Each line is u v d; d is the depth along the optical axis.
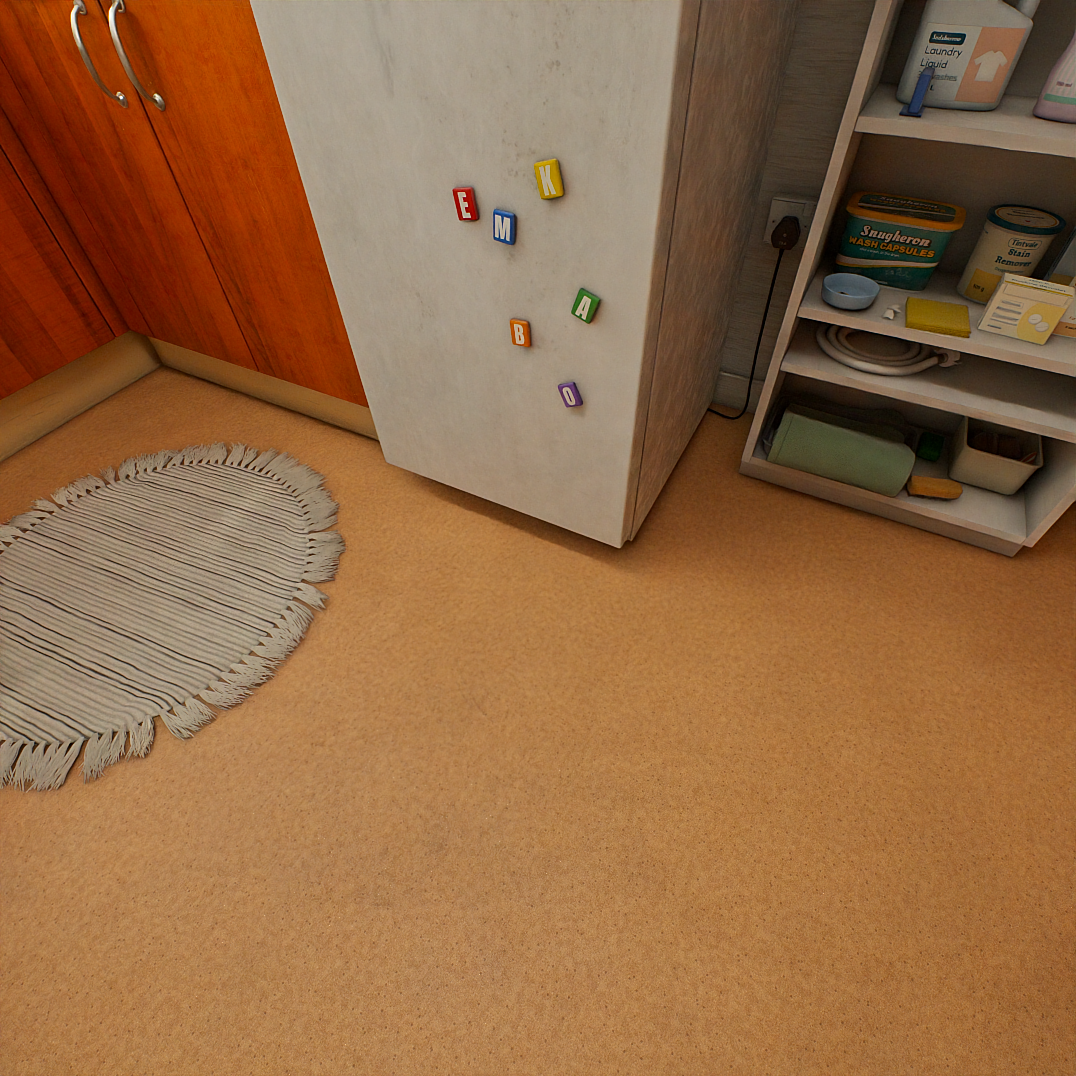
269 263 1.057
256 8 0.661
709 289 0.943
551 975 0.680
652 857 0.764
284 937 0.714
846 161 0.826
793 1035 0.633
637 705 0.911
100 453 1.398
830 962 0.678
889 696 0.905
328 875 0.761
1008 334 0.861
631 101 0.547
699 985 0.668
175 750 0.884
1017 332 0.853
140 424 1.475
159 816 0.817
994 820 0.775
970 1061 0.609
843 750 0.851
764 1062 0.619
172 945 0.710
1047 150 0.675
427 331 0.892
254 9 0.663
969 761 0.831
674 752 0.859
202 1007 0.666
